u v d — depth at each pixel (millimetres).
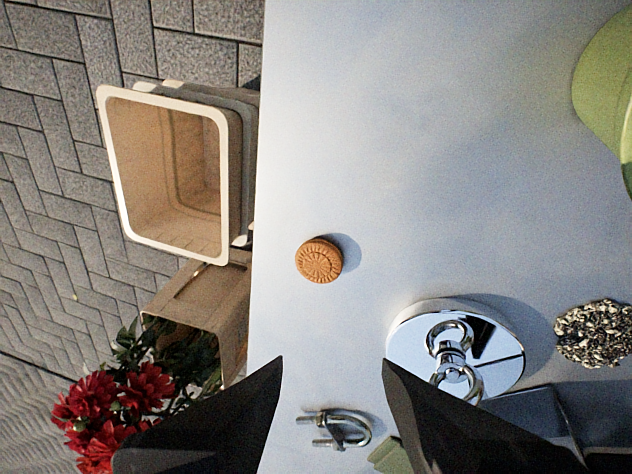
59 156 1018
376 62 206
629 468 302
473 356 281
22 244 1318
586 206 214
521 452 82
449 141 218
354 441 413
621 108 114
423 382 127
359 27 200
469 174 224
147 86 495
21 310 1609
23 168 1091
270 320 358
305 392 407
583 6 168
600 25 170
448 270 266
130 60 793
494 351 272
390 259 276
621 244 220
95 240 1176
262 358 397
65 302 1451
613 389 279
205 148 692
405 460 404
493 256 249
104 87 439
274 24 212
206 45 726
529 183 217
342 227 273
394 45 199
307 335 353
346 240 279
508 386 287
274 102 237
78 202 1101
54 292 1434
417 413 118
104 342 1535
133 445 83
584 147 198
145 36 754
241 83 746
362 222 266
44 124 970
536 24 177
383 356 337
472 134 212
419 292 285
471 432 89
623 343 251
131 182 536
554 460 80
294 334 358
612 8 166
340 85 219
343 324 330
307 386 400
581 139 197
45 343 1721
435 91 205
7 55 885
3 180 1154
